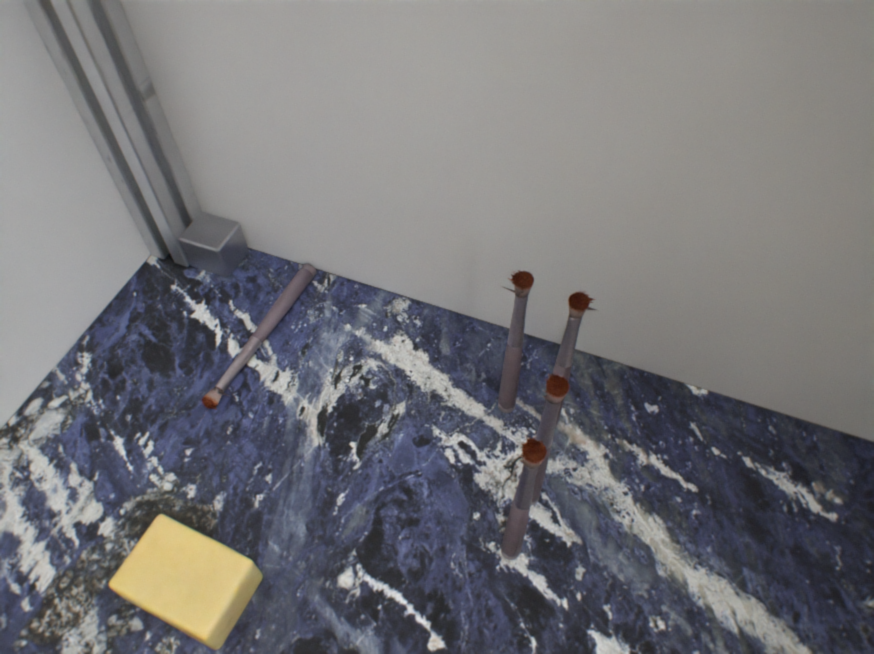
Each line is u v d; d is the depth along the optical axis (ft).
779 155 1.192
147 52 1.590
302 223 1.863
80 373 1.806
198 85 1.609
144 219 1.904
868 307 1.364
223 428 1.706
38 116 1.546
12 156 1.514
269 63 1.475
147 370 1.809
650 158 1.295
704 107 1.178
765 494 1.585
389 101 1.429
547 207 1.485
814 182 1.205
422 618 1.438
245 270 2.007
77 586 1.487
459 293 1.834
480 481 1.614
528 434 1.684
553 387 1.194
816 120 1.122
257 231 1.974
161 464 1.651
